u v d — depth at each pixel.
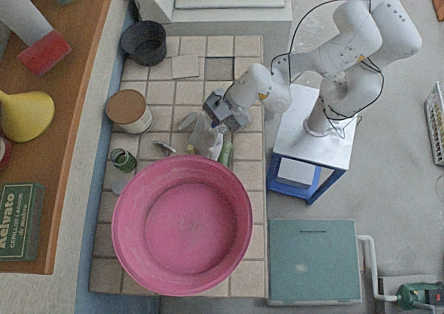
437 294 1.347
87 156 0.914
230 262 0.819
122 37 1.101
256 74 0.738
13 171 0.473
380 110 2.070
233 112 0.833
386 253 1.746
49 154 0.482
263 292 0.883
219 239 0.935
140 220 0.928
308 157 1.188
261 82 0.744
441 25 2.342
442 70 2.186
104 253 0.930
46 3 0.604
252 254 0.920
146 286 0.772
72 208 0.828
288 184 1.743
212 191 0.988
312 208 1.848
